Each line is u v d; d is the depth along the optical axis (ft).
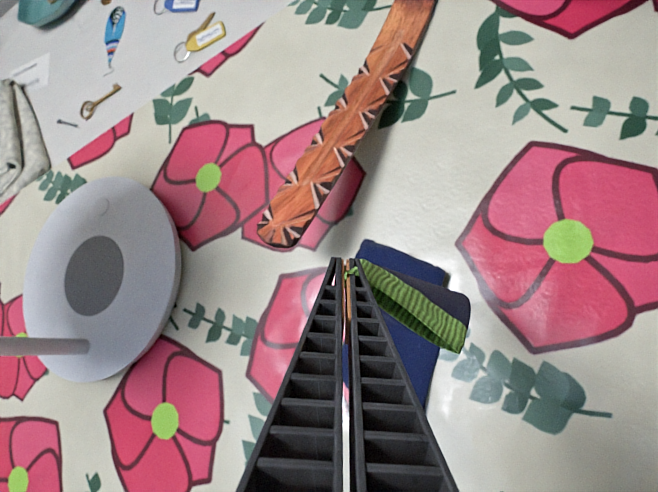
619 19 1.055
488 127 1.120
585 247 0.987
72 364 1.409
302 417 0.412
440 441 1.018
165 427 1.297
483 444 0.984
